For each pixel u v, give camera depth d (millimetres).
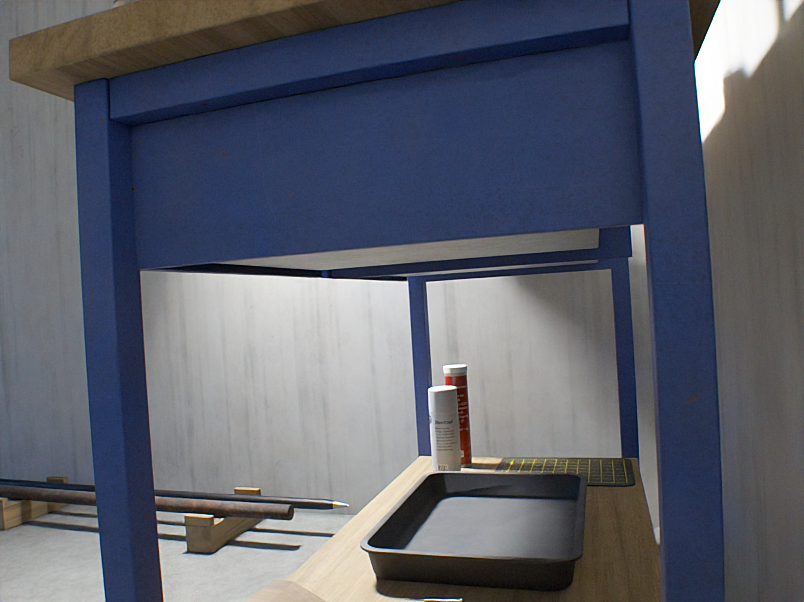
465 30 471
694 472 422
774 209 634
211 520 1591
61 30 537
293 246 550
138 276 604
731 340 890
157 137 594
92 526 1831
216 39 513
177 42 513
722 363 966
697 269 420
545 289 1650
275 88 529
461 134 503
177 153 587
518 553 941
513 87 489
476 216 500
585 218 474
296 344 1876
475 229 501
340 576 908
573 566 817
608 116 468
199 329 1981
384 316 1789
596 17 442
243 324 1931
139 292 604
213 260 576
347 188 534
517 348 1675
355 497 1825
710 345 418
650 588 802
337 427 1839
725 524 993
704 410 419
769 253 664
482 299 1702
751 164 712
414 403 1766
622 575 847
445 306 1734
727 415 946
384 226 524
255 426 1924
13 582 1436
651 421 1573
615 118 466
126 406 577
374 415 1803
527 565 815
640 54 428
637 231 1577
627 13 435
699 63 975
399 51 488
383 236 524
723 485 1001
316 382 1858
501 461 1490
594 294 1612
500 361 1690
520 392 1674
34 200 2194
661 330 427
